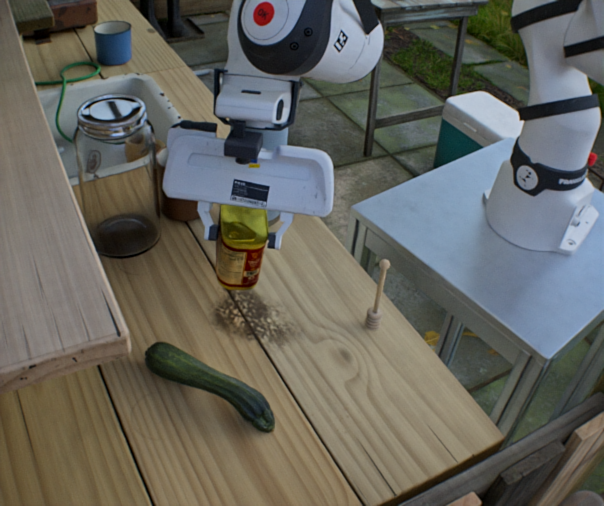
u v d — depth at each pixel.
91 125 0.746
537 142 0.868
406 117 2.804
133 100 0.800
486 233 0.973
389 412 0.712
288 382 0.735
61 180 0.426
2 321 0.323
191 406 0.697
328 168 0.705
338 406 0.714
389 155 2.841
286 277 0.872
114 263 0.865
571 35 0.757
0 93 0.522
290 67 0.571
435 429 0.698
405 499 0.650
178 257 0.885
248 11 0.560
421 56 3.731
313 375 0.746
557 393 1.859
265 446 0.666
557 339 0.808
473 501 0.550
